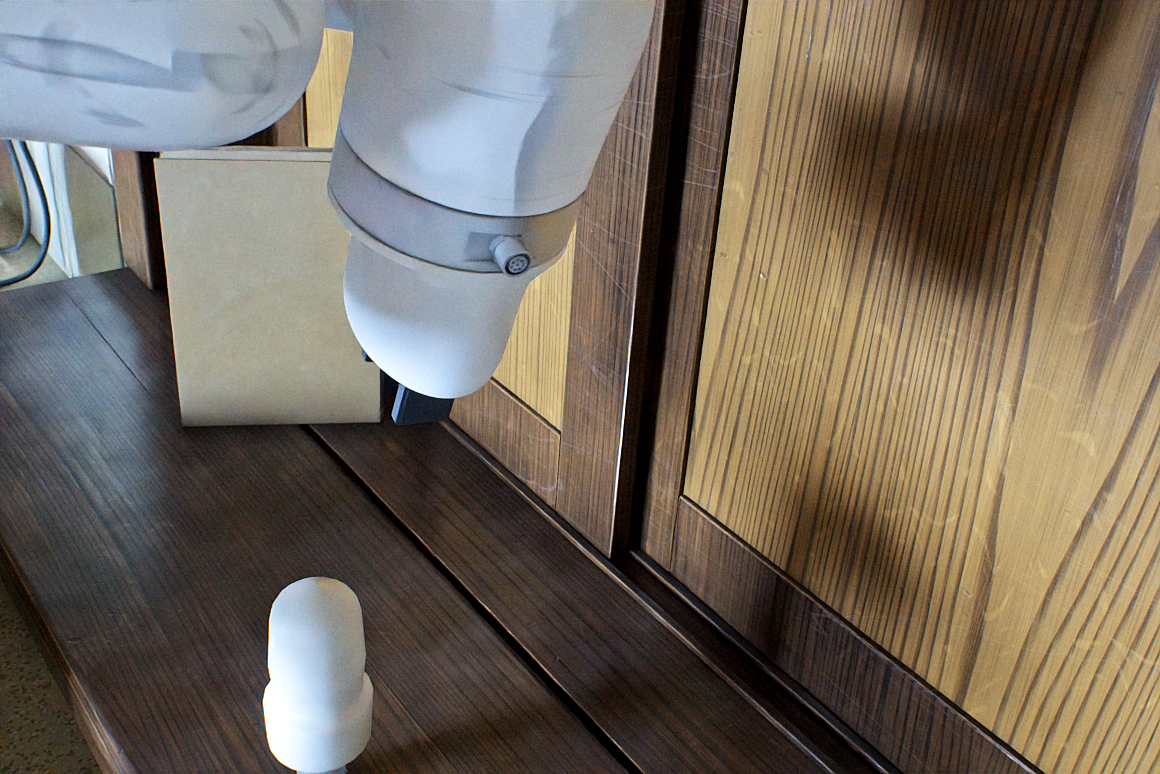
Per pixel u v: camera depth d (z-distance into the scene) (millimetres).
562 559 747
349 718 553
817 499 625
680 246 656
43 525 747
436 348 399
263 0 295
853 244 565
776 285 611
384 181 365
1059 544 516
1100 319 477
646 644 689
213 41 292
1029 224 491
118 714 625
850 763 626
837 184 564
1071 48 460
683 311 667
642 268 655
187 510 766
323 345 828
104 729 618
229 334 815
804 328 603
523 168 357
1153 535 482
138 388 881
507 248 370
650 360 701
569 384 733
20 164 1270
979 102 495
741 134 605
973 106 498
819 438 613
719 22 593
